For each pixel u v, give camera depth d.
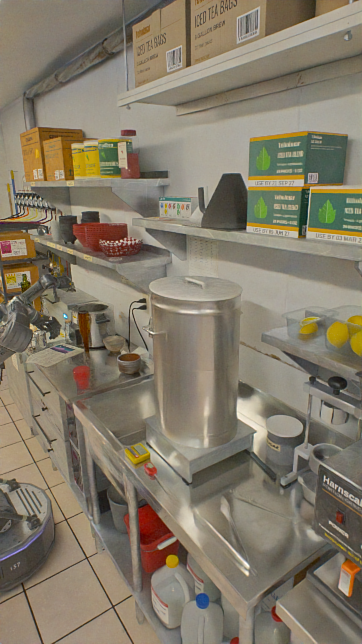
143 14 1.708
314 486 1.310
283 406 1.518
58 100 2.812
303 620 0.918
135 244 2.059
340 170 1.123
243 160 1.489
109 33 2.025
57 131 2.464
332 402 1.165
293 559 1.066
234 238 1.255
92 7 1.723
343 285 1.246
